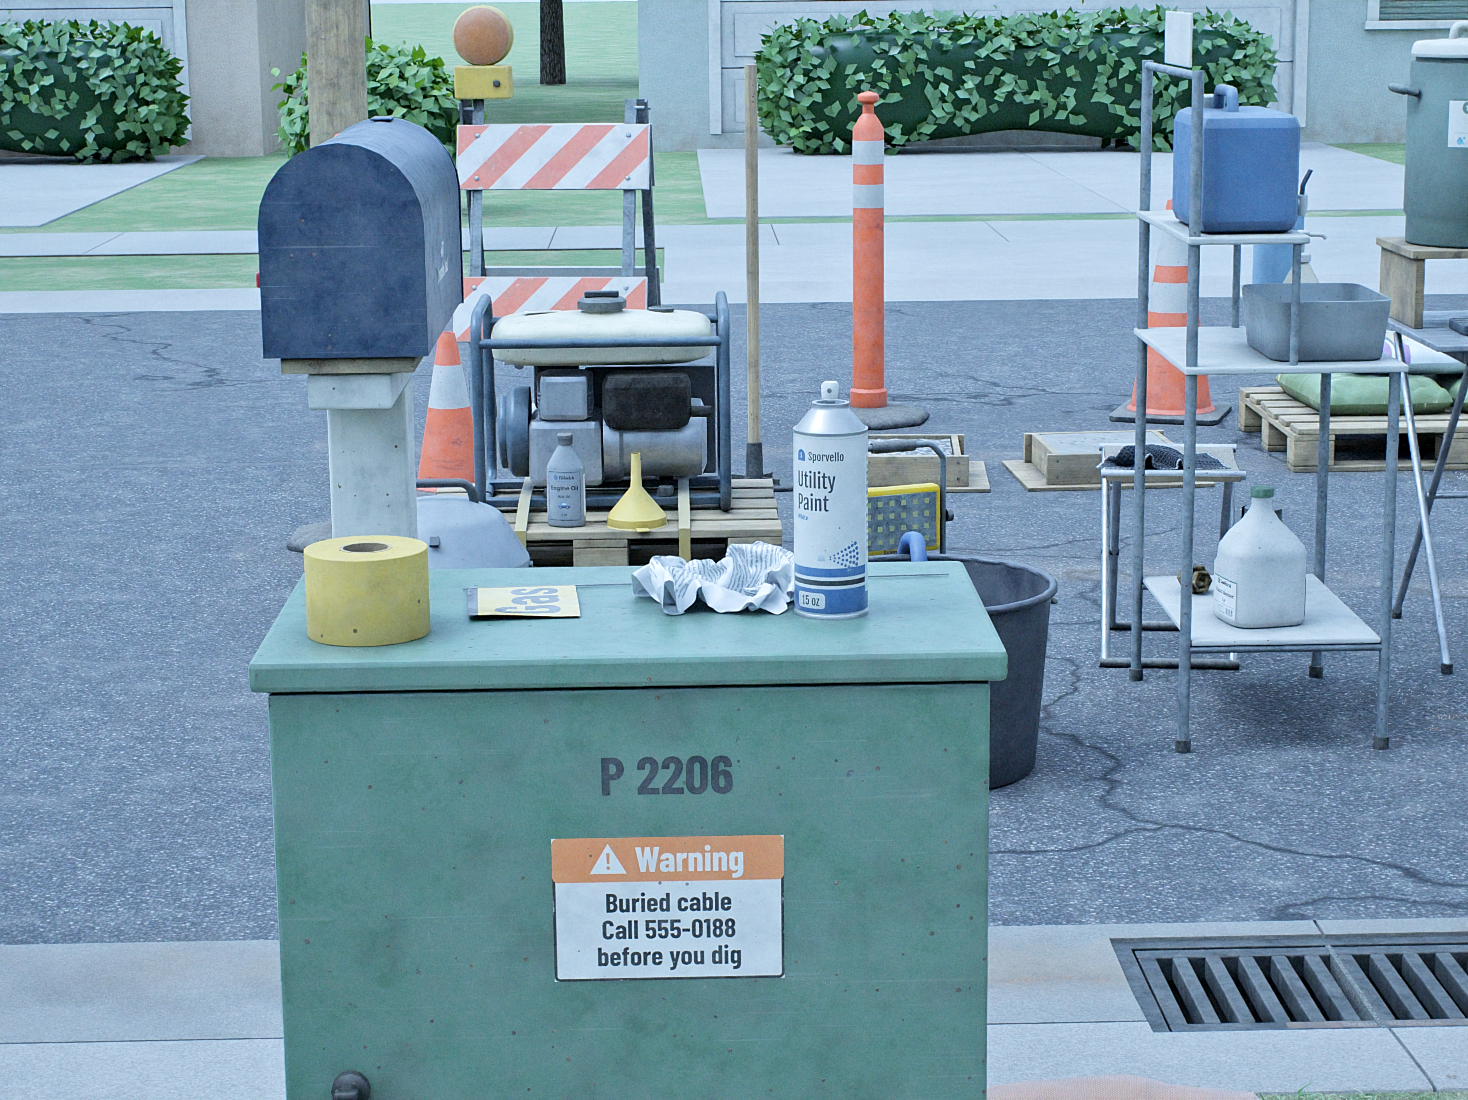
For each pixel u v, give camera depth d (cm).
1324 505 572.5
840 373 1014.1
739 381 997.3
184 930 434.8
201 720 555.9
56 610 652.4
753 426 792.1
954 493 784.1
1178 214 529.7
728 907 239.7
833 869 239.3
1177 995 423.9
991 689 497.8
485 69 864.1
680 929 239.9
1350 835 475.8
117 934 433.3
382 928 239.2
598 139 864.3
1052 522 742.4
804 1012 241.8
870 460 787.3
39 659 606.3
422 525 530.2
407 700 235.2
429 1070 242.0
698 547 652.1
